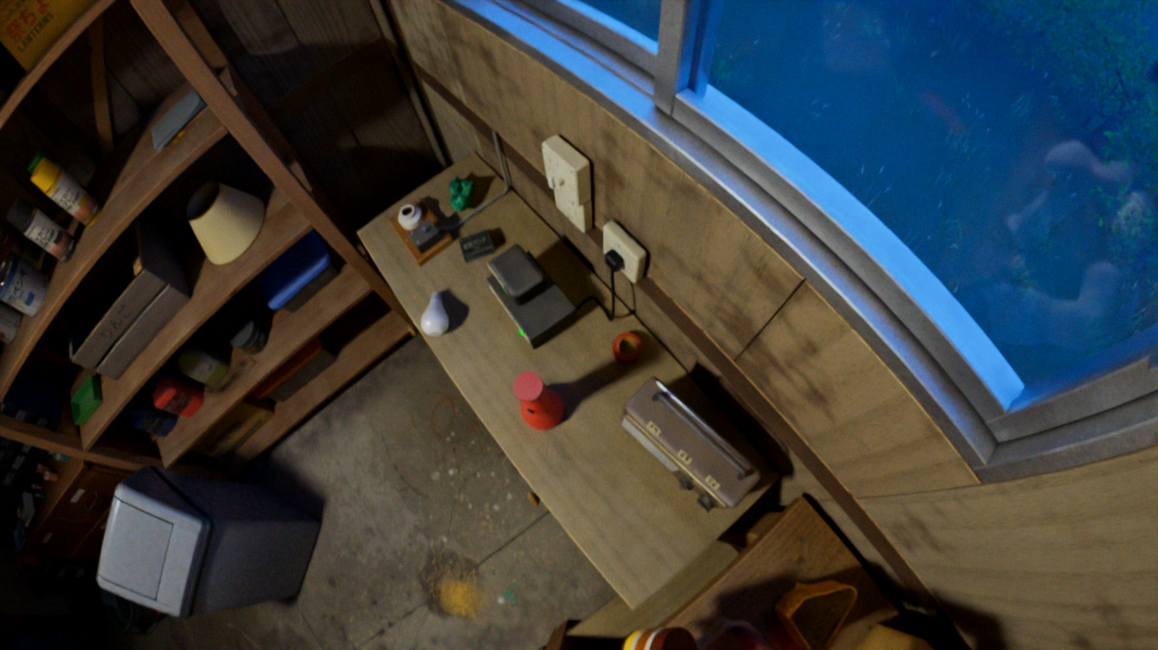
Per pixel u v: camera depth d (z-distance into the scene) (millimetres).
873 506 547
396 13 900
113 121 696
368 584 1425
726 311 604
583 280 964
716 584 667
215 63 793
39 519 753
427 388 1708
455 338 933
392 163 1537
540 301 883
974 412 330
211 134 665
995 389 300
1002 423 299
